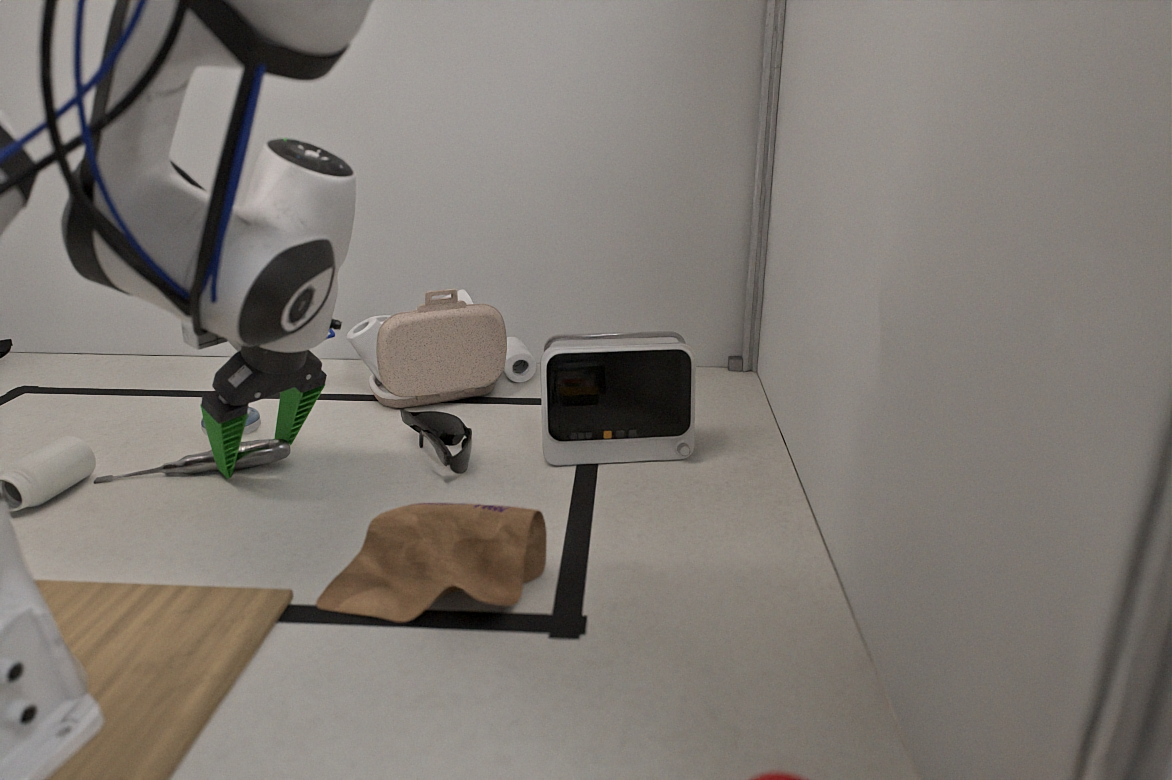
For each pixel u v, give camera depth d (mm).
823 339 747
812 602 641
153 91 537
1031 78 360
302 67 496
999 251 388
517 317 1166
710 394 1069
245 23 460
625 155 1077
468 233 1128
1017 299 368
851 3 675
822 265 758
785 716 525
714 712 529
